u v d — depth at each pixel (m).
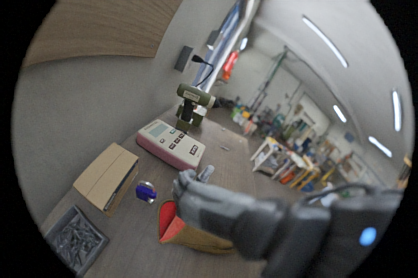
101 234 0.075
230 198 0.096
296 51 1.855
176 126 0.402
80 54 0.065
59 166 0.080
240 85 4.568
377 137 1.159
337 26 0.540
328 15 0.508
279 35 1.725
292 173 1.953
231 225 0.077
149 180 0.231
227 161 0.428
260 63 4.029
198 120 0.512
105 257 0.052
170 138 0.316
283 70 3.956
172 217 0.184
